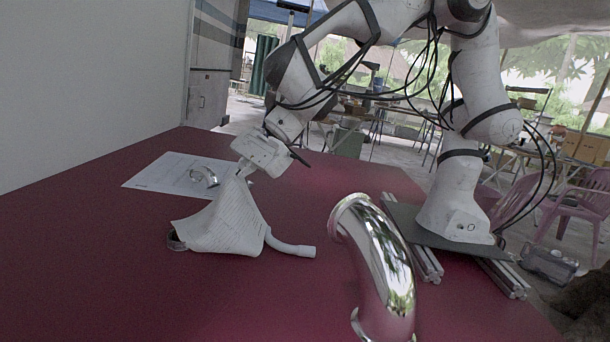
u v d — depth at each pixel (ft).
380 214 1.975
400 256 1.807
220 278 2.097
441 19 2.445
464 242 2.996
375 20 2.224
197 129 5.983
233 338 1.668
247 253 2.329
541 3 7.424
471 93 2.699
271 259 2.412
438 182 3.085
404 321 1.745
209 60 9.233
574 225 12.944
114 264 2.036
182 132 5.557
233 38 11.341
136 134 4.477
